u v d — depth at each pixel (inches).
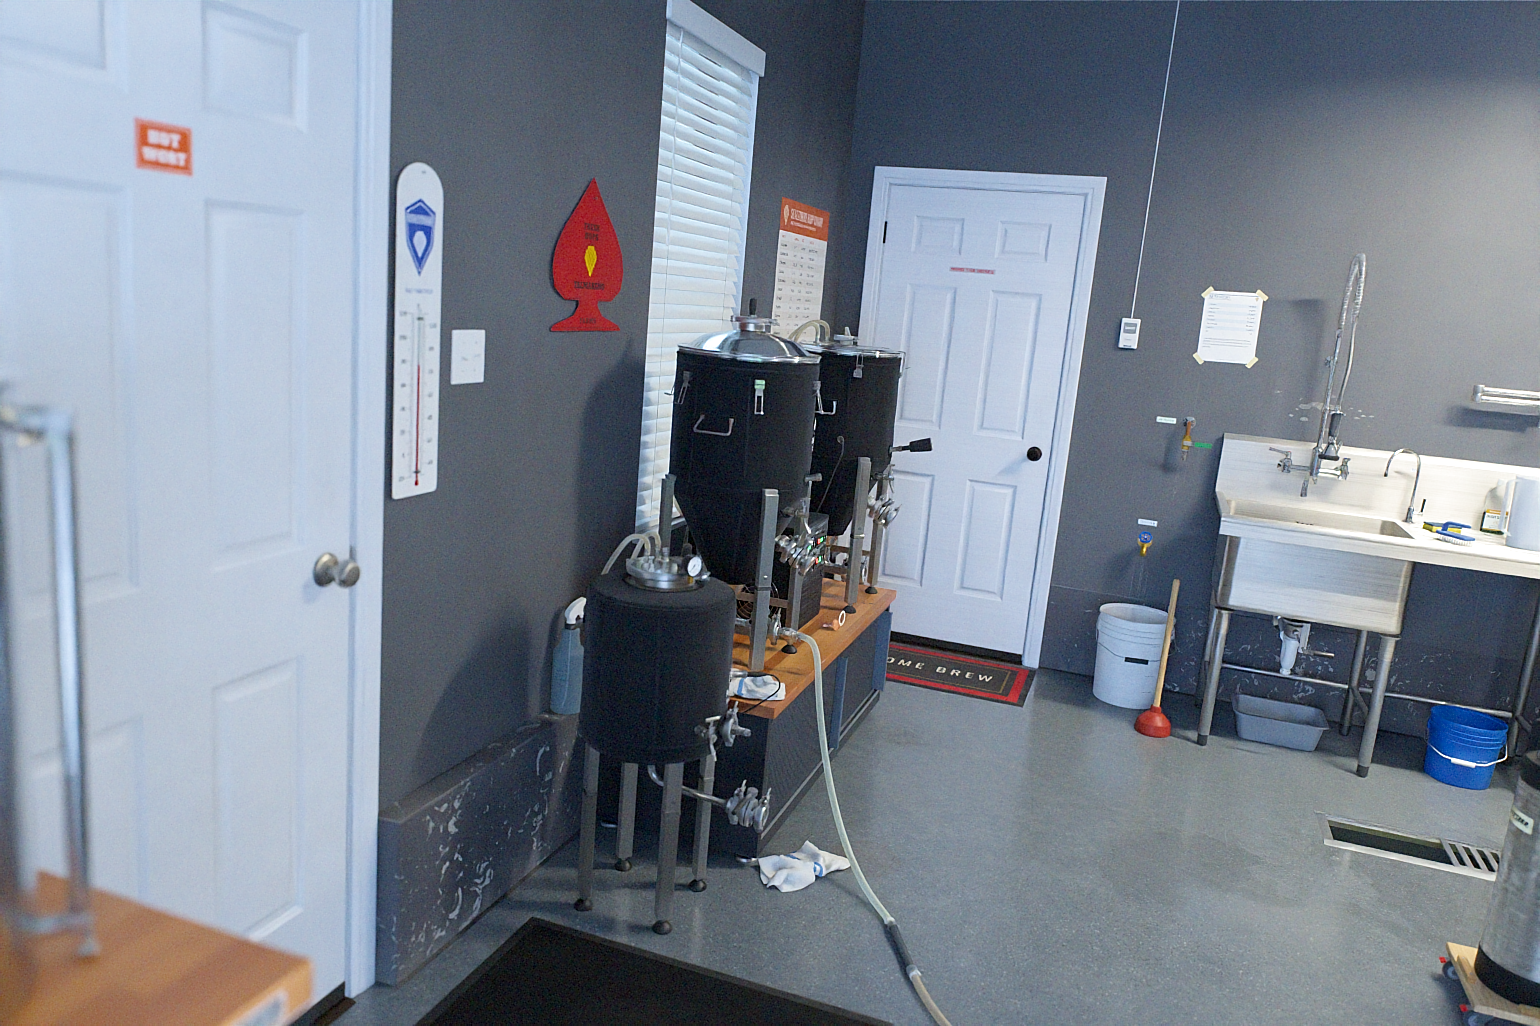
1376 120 164.74
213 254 68.63
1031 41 178.93
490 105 92.50
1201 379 178.43
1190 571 183.65
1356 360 170.62
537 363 105.37
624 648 98.61
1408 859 133.30
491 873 105.78
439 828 96.19
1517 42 157.52
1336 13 164.29
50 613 61.35
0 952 34.42
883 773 144.87
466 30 88.09
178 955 40.07
